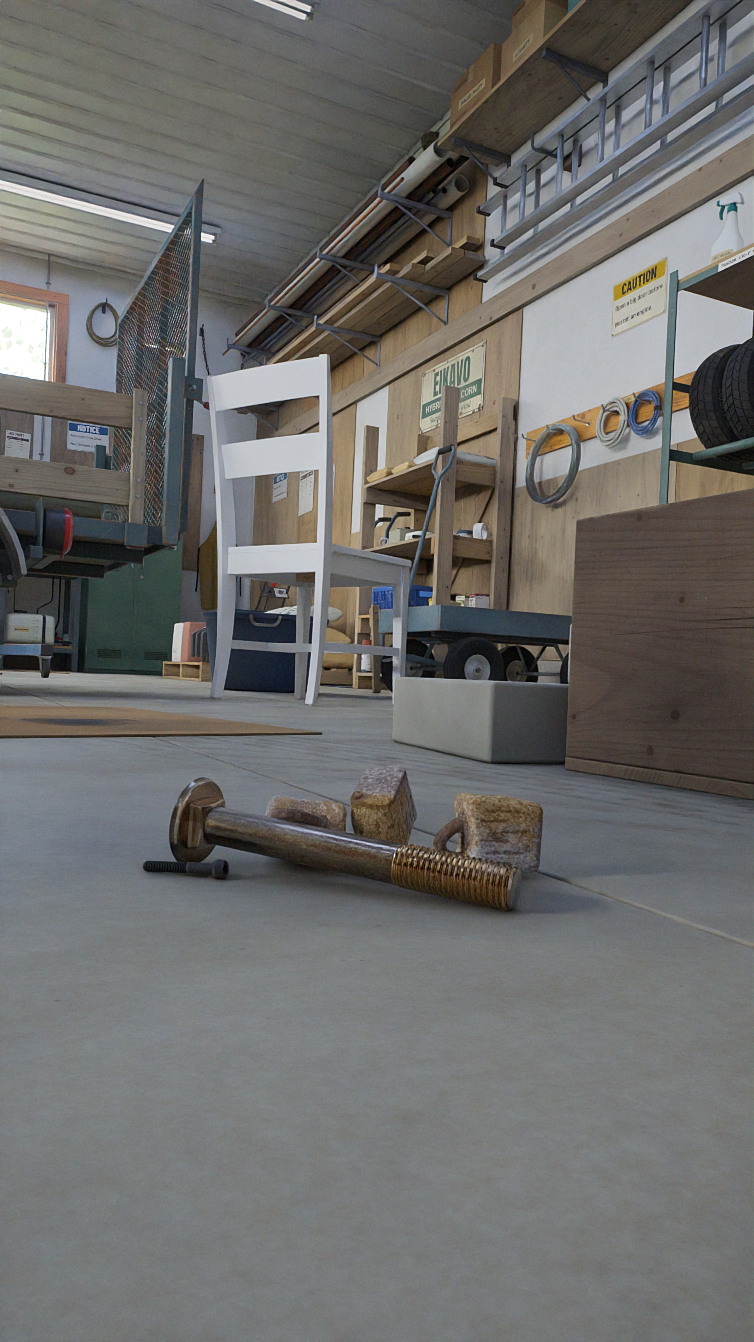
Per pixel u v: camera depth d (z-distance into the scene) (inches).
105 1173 6.79
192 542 349.94
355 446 276.36
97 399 102.42
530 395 197.24
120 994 10.44
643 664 35.95
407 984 11.19
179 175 269.03
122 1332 5.21
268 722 65.26
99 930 12.89
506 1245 6.14
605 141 178.64
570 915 14.85
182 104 235.52
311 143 248.84
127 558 113.64
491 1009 10.47
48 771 31.00
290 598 318.77
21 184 273.31
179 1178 6.77
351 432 278.39
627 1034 9.92
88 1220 6.22
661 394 160.92
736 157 147.39
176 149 255.93
